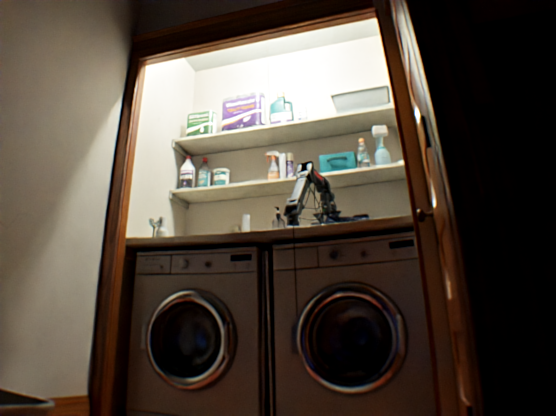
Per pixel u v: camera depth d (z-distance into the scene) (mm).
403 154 1940
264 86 3485
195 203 3176
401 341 1622
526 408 658
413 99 1924
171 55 2739
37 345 1616
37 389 1542
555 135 969
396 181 2765
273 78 3494
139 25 2977
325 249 2005
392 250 1898
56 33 2159
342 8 2439
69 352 1774
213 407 1791
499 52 1127
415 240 1884
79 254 2007
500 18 1178
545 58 1070
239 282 2062
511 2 1190
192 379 1849
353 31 3320
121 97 2640
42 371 1598
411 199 1828
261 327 1975
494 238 840
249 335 1917
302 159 3069
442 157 984
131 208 2514
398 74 2145
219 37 2641
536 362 702
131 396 1925
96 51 2472
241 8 2729
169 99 3249
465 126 983
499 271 805
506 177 901
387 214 2681
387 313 1735
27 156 1825
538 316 743
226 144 3187
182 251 2240
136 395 1921
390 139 2920
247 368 1841
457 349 1379
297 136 3068
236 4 2761
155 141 2937
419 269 1819
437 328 1538
